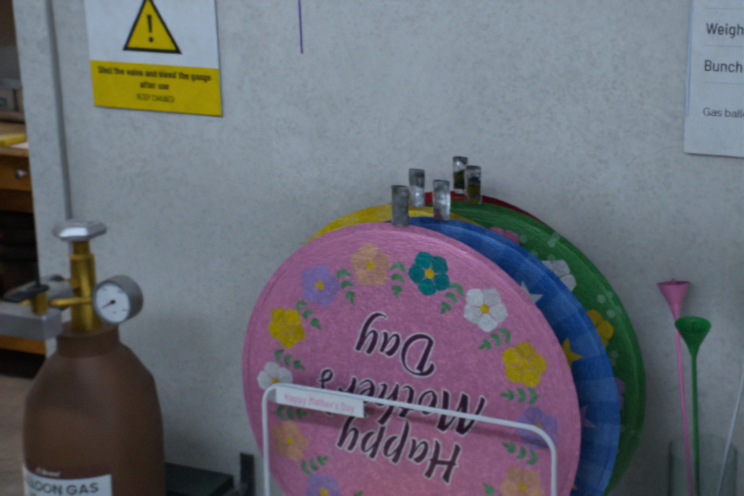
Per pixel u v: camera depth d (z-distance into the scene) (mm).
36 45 1764
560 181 1514
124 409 1597
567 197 1515
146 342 1833
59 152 1795
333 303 1420
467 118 1544
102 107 1765
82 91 1772
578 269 1428
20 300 1404
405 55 1558
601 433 1371
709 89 1410
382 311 1396
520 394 1350
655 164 1461
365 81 1589
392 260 1377
